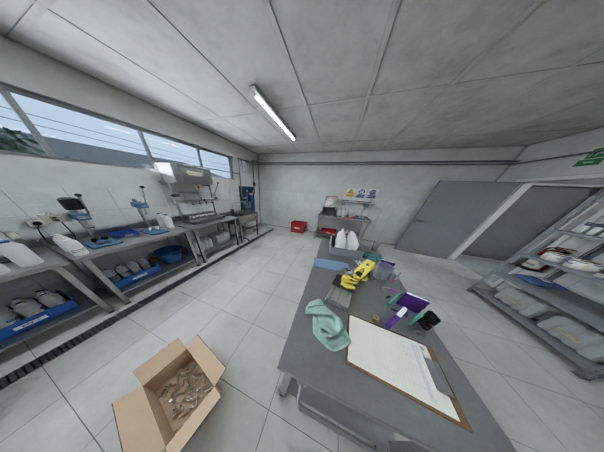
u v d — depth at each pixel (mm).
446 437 332
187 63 951
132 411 607
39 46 888
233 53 859
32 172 1014
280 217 4145
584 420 779
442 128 1640
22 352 931
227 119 1730
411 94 1118
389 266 992
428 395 398
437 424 350
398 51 789
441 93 1084
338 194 3227
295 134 2081
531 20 621
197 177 1864
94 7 667
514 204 2366
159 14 677
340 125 1714
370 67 900
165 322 1184
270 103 1349
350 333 559
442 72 905
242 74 1017
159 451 531
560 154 1641
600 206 2003
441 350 520
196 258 1936
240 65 942
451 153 2274
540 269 1506
